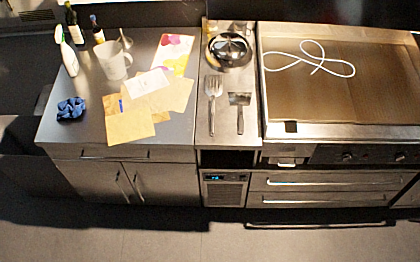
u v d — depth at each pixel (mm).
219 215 2279
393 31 1852
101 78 1731
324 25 1852
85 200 2150
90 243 2163
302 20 290
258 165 1757
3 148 2046
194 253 2140
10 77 2968
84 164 1738
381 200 1984
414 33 1945
